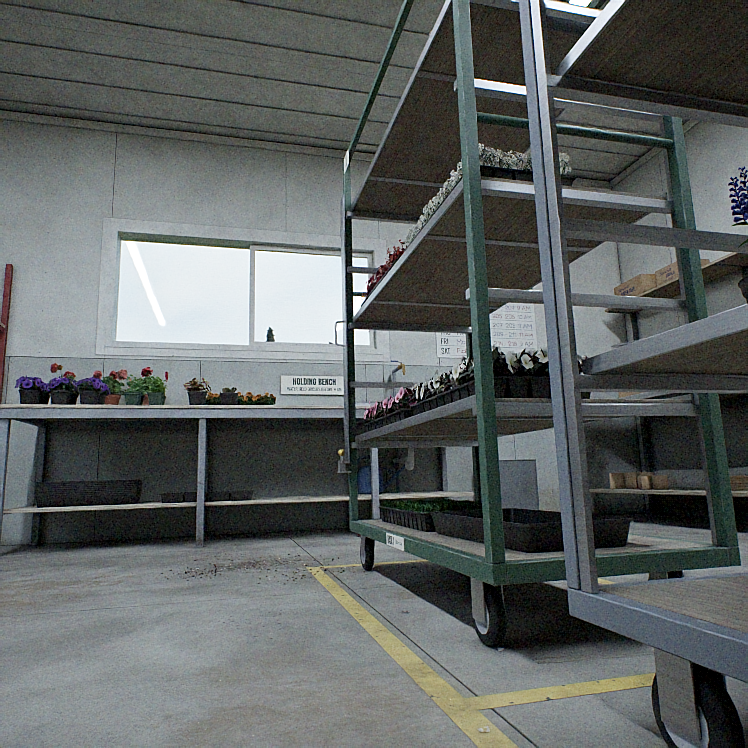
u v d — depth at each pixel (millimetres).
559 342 892
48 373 3884
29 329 3903
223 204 4401
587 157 4957
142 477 3916
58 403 3277
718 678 687
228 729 846
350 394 2393
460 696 944
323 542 3307
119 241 4232
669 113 1024
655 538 1425
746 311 606
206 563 2586
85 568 2537
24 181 4066
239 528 4014
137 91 3945
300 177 4600
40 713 926
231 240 4371
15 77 3777
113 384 3755
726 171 4121
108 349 4000
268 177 4532
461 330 2543
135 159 4292
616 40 882
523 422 1690
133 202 4232
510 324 4833
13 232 3987
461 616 1483
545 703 908
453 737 799
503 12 1458
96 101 4054
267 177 4530
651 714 856
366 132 4508
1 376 3771
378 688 993
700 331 664
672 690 698
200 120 4300
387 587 1902
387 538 1779
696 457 4337
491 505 1114
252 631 1394
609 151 4874
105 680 1073
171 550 3126
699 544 1289
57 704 962
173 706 939
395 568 2292
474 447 2491
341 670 1092
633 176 5068
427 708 902
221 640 1322
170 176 4336
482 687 984
